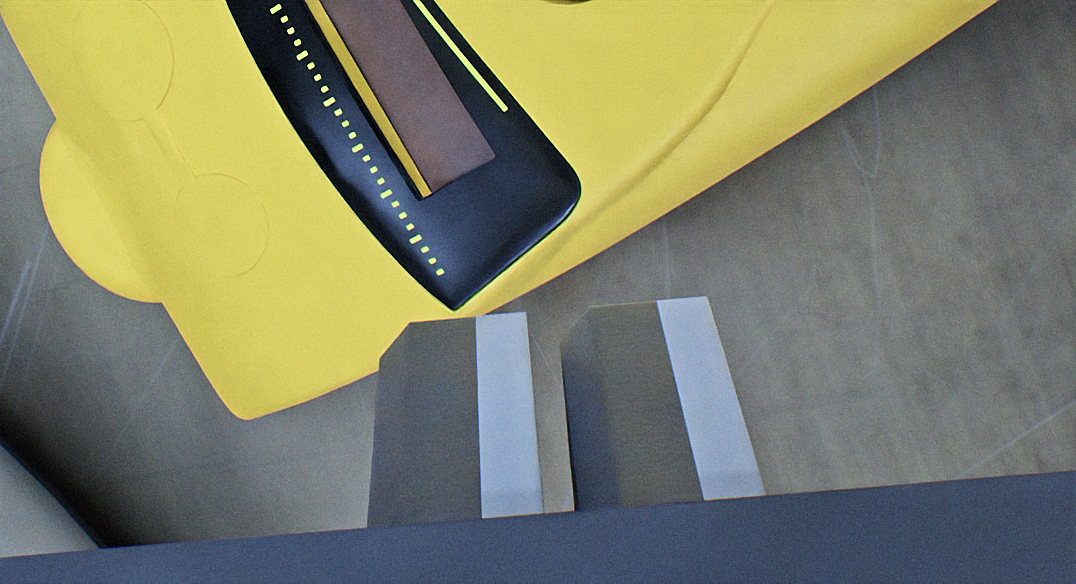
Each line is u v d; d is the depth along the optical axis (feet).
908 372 0.969
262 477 1.138
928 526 0.377
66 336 1.176
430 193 0.928
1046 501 0.380
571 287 1.034
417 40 0.925
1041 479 0.385
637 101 0.880
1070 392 0.938
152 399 1.159
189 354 1.142
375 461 0.536
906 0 0.835
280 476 1.133
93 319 1.166
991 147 0.931
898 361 0.970
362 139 0.933
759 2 0.851
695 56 0.866
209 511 1.158
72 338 1.175
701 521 0.385
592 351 0.569
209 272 0.993
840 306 0.976
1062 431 0.943
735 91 0.871
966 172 0.938
